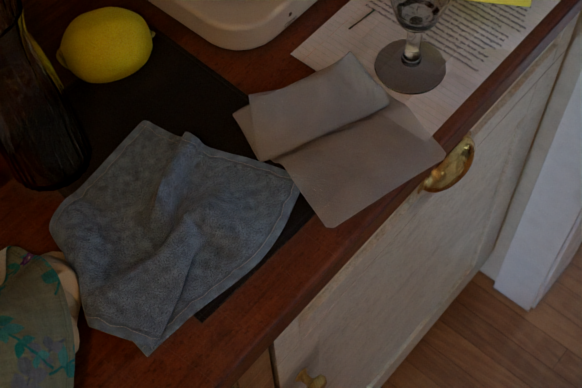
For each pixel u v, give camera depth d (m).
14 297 0.662
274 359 0.878
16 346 0.621
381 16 0.897
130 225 0.764
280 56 0.874
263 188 0.780
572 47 1.128
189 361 0.701
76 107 0.845
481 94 0.837
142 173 0.794
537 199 1.398
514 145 1.211
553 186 1.343
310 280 0.737
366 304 1.083
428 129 0.816
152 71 0.866
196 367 0.698
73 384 0.656
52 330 0.649
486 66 0.855
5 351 0.615
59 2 0.929
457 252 1.378
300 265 0.744
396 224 0.940
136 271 0.702
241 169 0.792
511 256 1.582
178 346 0.709
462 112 0.826
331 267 0.749
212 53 0.880
